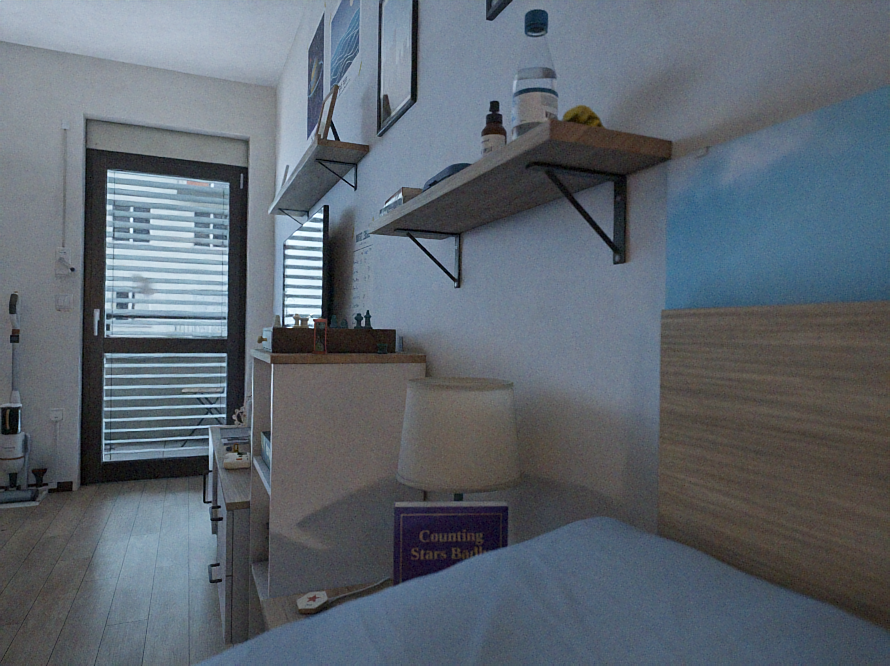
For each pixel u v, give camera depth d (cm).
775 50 57.7
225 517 165.9
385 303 170.8
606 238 76.6
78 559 249.6
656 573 43.3
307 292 233.5
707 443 58.0
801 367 49.2
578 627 37.5
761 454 52.5
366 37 193.6
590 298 83.7
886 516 43.1
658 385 71.4
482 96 115.8
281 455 124.4
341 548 129.6
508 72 106.4
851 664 30.7
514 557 49.9
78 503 328.9
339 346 140.3
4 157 340.1
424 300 142.6
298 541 125.9
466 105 122.4
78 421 357.1
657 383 71.6
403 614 42.4
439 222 111.8
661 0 71.9
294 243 264.1
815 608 37.0
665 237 70.7
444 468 85.5
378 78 175.9
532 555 49.7
